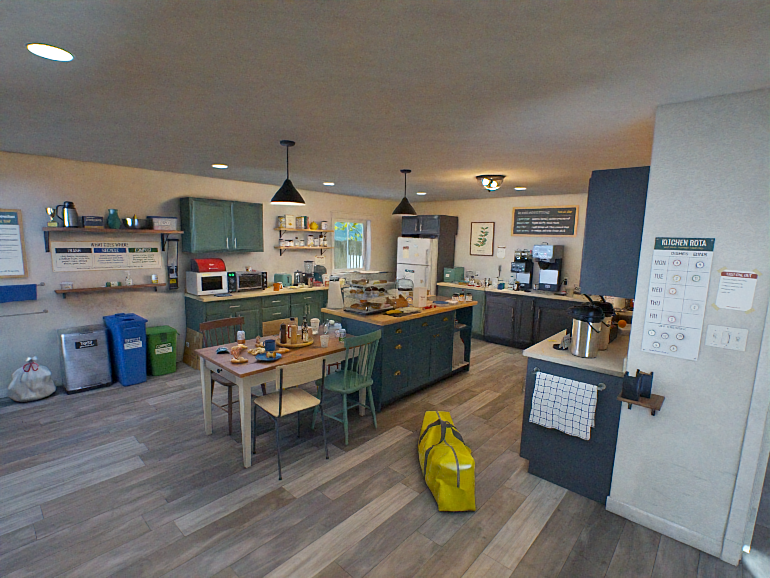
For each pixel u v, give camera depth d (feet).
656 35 4.463
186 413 11.770
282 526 7.271
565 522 7.541
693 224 6.567
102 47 5.084
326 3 4.050
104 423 10.981
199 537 6.932
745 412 6.322
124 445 9.874
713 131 6.270
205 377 10.239
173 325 16.246
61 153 12.087
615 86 5.975
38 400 12.318
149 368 14.884
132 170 14.476
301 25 4.489
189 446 9.937
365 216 23.848
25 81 6.263
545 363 8.652
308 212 20.720
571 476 8.483
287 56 5.283
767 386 6.070
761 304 6.074
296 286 18.972
